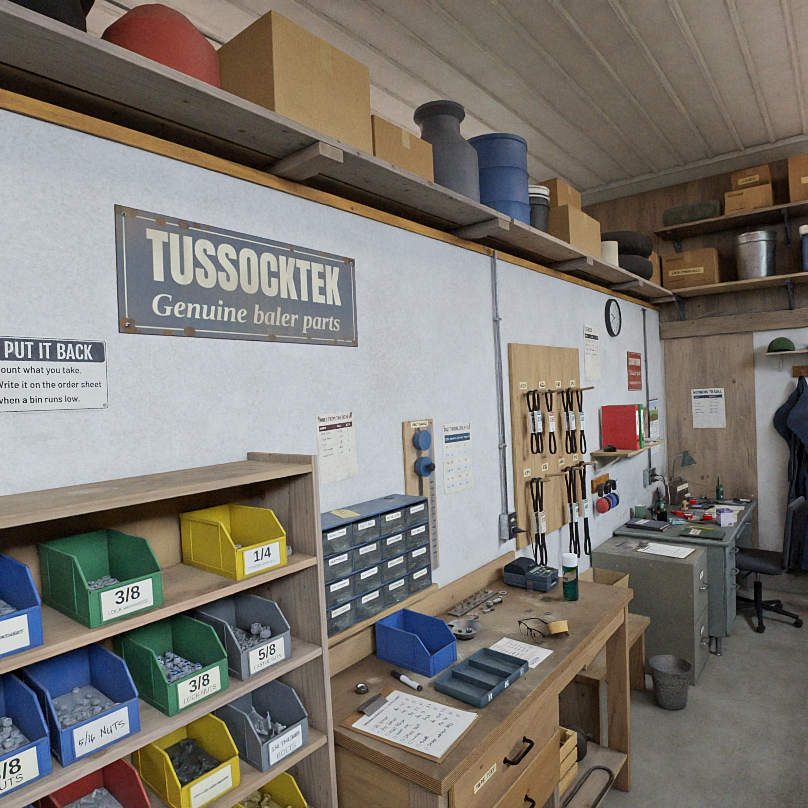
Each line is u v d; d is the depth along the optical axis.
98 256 1.233
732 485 4.641
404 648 1.759
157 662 1.097
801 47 3.044
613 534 3.868
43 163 1.145
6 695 1.040
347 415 1.842
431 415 2.211
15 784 0.871
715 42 2.994
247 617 1.426
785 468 4.400
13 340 1.098
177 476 1.247
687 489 4.617
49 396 1.148
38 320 1.136
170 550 1.344
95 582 1.181
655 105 3.702
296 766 1.467
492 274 2.618
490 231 2.318
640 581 3.311
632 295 4.466
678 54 3.106
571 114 3.798
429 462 2.111
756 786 2.308
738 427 4.594
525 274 2.888
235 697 1.177
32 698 0.945
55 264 1.163
